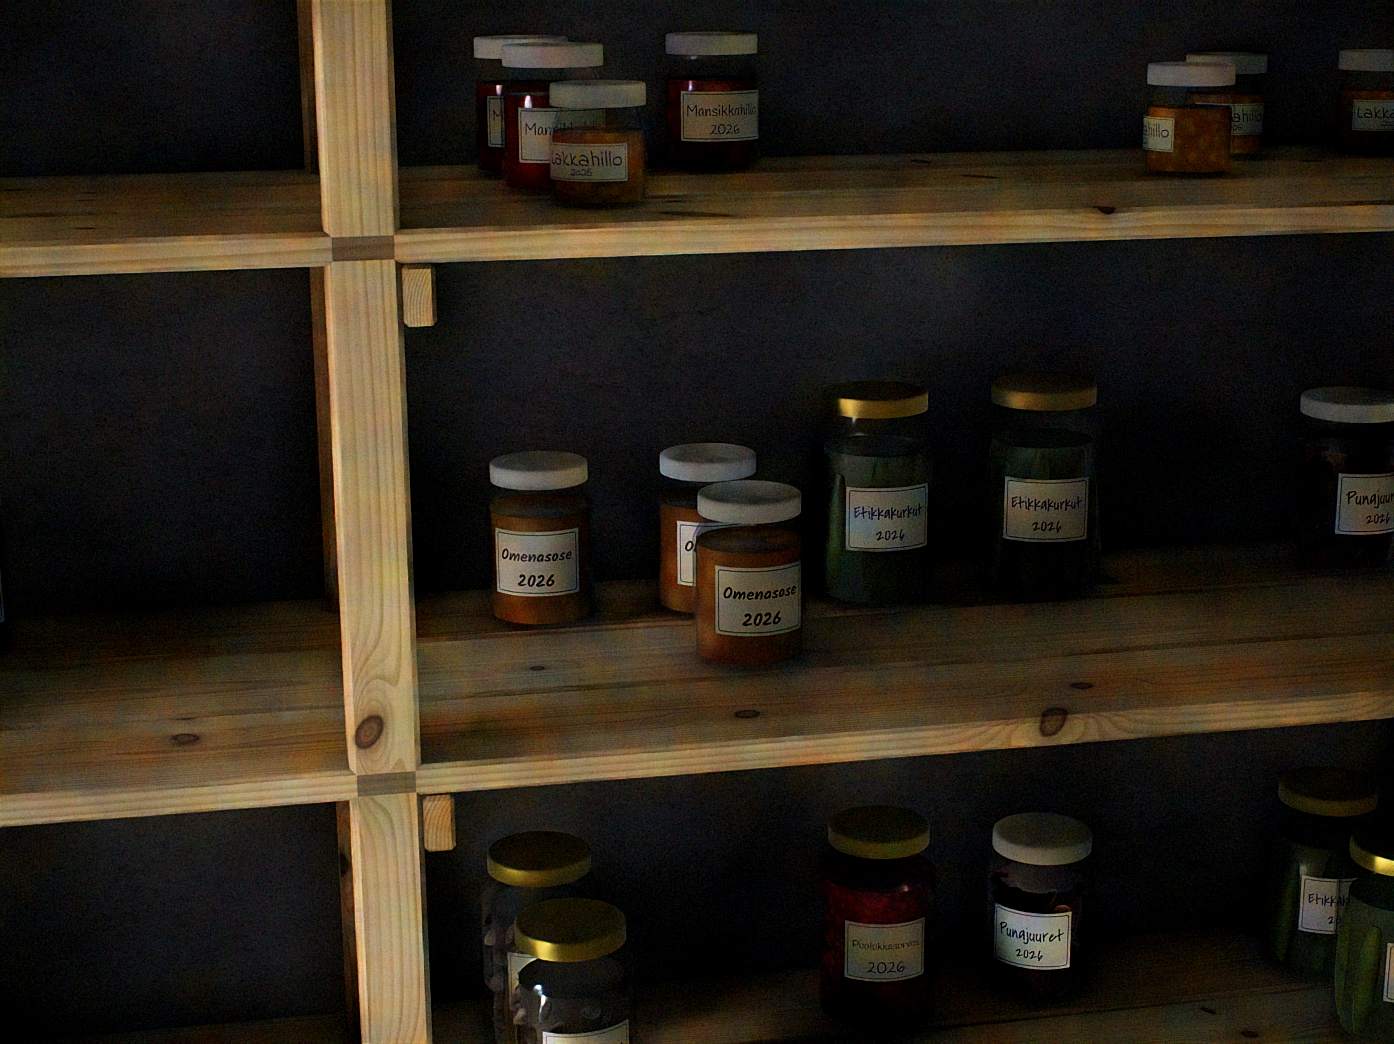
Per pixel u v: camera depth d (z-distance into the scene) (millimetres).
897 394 1728
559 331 1775
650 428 1809
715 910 1925
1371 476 1795
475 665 1615
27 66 1648
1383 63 1735
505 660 1626
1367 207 1454
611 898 1903
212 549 1762
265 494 1760
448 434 1777
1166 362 1885
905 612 1735
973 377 1854
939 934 1974
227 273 1713
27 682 1583
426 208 1440
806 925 1946
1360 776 1925
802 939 1948
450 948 1885
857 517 1718
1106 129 1824
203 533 1758
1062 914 1847
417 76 1705
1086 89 1813
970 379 1853
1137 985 1910
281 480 1760
